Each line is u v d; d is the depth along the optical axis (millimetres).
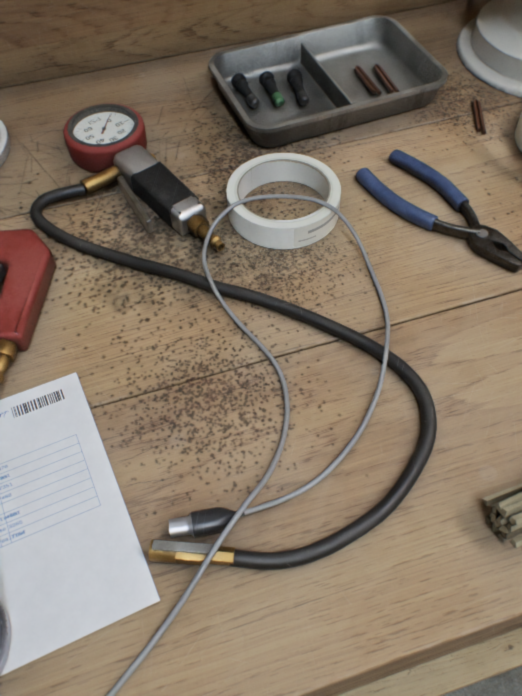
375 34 736
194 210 564
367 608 393
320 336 511
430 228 570
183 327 519
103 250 556
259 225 550
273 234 553
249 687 370
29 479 445
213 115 679
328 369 493
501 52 686
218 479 443
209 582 404
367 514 417
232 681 372
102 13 685
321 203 559
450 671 962
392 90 686
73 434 464
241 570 407
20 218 594
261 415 471
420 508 429
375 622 389
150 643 380
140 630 388
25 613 394
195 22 722
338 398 478
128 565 410
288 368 494
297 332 514
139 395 486
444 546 414
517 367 491
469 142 645
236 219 567
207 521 412
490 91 693
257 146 648
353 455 452
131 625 390
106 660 379
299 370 493
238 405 476
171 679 373
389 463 448
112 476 445
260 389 484
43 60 702
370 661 376
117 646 384
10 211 600
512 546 413
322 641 383
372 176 600
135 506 433
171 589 402
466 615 390
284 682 371
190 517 414
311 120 624
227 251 566
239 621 390
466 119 667
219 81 661
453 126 660
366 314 523
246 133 660
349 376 489
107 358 503
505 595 396
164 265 544
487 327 513
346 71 718
